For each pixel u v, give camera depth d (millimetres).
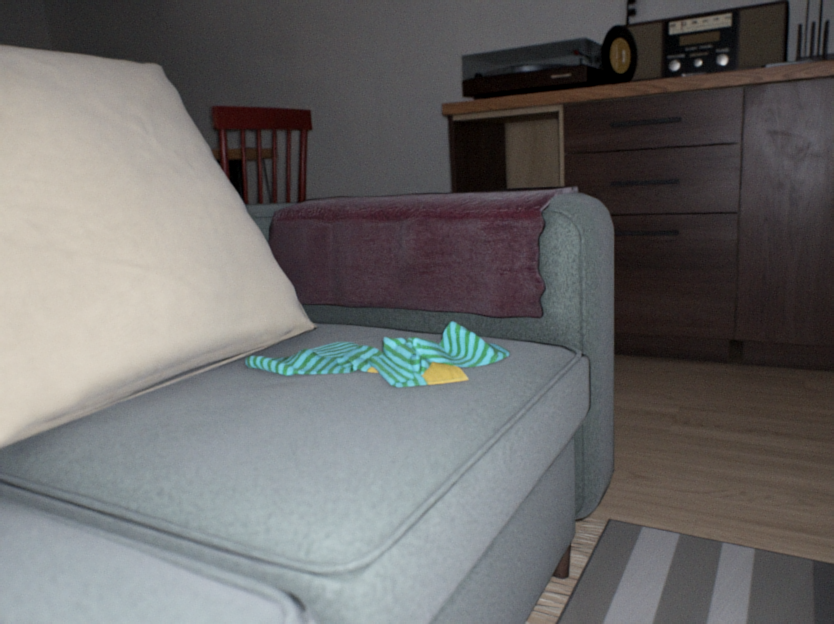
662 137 1923
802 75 1710
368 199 1037
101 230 683
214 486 497
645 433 1576
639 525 1186
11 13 3676
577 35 2464
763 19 1905
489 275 887
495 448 576
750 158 1827
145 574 391
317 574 418
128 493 514
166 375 726
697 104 1861
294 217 1028
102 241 679
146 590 373
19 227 636
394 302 974
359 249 979
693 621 936
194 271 744
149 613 354
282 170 3262
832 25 2092
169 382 723
